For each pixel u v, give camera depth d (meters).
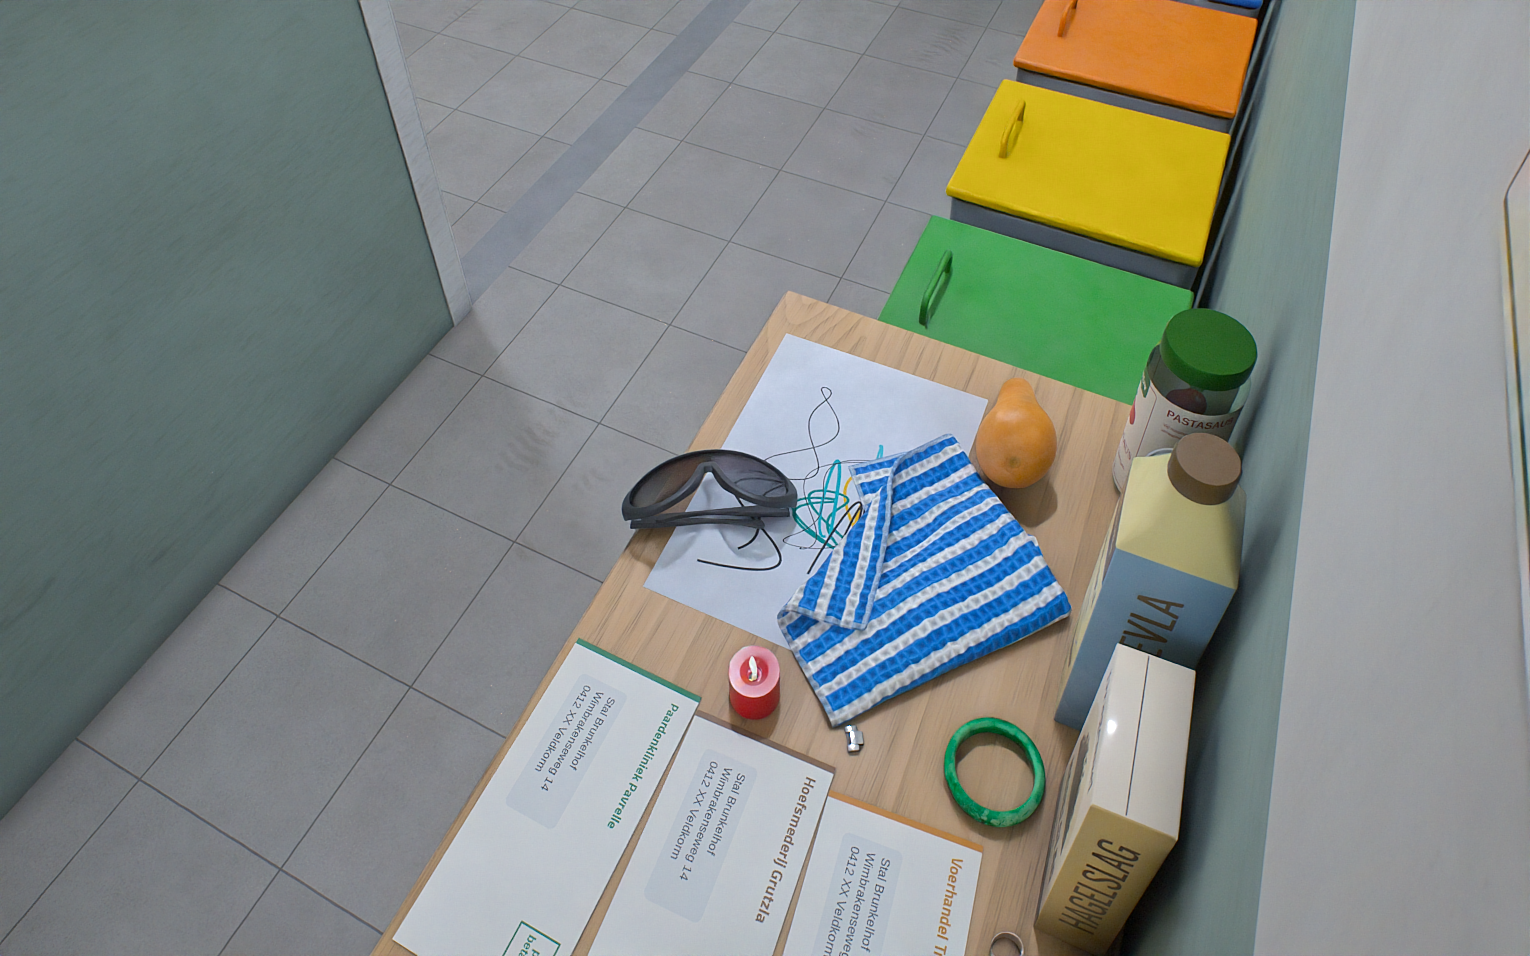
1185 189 1.395
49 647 1.497
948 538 0.788
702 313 2.214
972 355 0.948
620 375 2.092
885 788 0.680
